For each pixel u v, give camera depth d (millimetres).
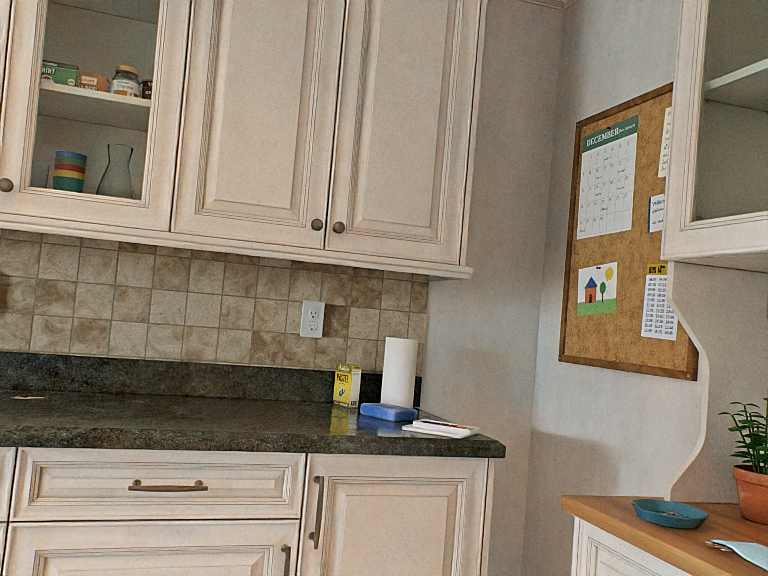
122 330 2149
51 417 1624
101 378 2120
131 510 1572
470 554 1812
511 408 2547
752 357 1595
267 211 1957
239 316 2254
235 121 1928
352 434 1726
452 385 2480
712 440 1559
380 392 2378
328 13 2012
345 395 2241
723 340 1573
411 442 1740
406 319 2421
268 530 1661
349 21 2032
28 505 1510
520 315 2564
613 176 2229
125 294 2154
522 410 2559
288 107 1972
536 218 2590
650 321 2001
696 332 1552
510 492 2539
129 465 1572
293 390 2290
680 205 1503
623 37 2272
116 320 2145
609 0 2366
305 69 1995
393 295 2409
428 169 2094
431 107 2100
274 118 1960
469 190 2131
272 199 1954
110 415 1715
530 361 2573
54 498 1530
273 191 1956
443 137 2121
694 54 1512
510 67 2569
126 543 1565
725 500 1566
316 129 1994
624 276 2130
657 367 1947
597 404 2213
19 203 1771
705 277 1561
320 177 1999
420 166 2087
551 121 2615
